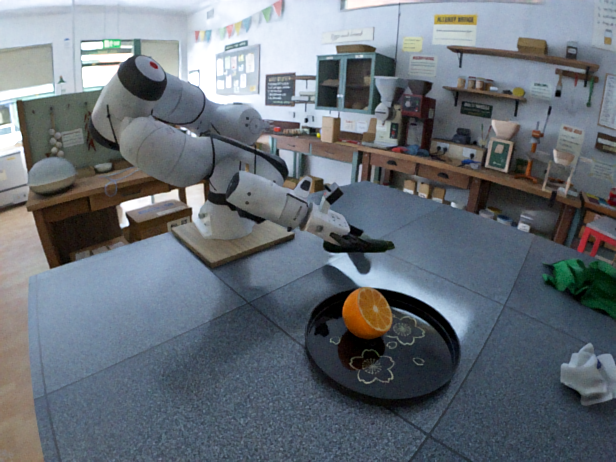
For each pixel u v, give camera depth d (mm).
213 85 5008
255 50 3997
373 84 2602
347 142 2967
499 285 755
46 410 345
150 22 4557
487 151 2296
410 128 2560
